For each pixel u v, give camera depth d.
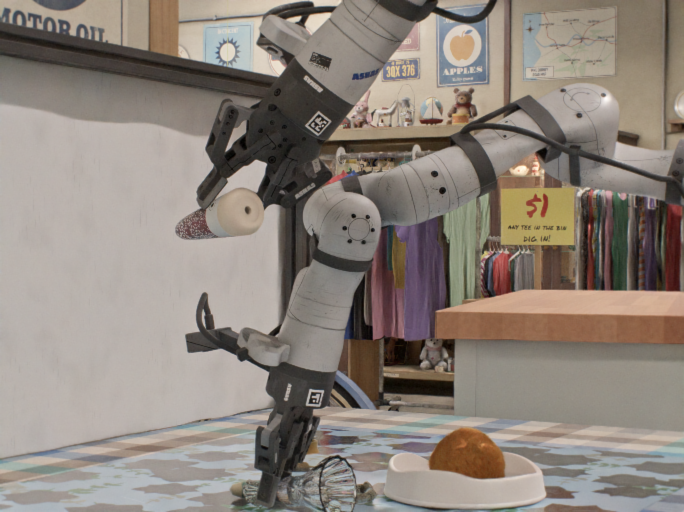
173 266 2.372
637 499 1.710
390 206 1.587
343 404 3.853
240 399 2.570
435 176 1.574
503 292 7.505
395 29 1.300
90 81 2.182
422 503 1.647
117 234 2.245
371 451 2.091
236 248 2.550
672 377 2.478
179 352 2.390
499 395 2.558
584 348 2.518
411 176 1.571
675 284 7.107
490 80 9.635
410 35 9.927
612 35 9.207
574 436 2.271
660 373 2.484
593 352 2.514
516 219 5.470
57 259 2.114
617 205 7.151
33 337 2.067
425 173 1.575
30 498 1.696
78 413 2.163
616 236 7.159
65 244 2.133
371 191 1.598
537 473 1.695
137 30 2.506
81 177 2.166
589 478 1.861
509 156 1.593
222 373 2.501
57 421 2.114
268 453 1.560
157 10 2.551
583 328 2.475
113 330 2.239
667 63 9.034
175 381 2.377
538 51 9.459
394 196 1.572
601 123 1.611
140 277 2.293
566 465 1.969
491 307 2.698
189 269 2.424
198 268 2.449
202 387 2.466
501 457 1.714
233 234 1.347
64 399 2.131
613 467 1.953
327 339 1.563
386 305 6.086
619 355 2.502
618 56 9.192
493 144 1.596
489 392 2.563
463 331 2.531
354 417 2.503
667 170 1.625
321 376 1.570
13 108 2.026
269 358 1.531
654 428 2.487
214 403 2.488
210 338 1.581
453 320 2.535
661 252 6.972
